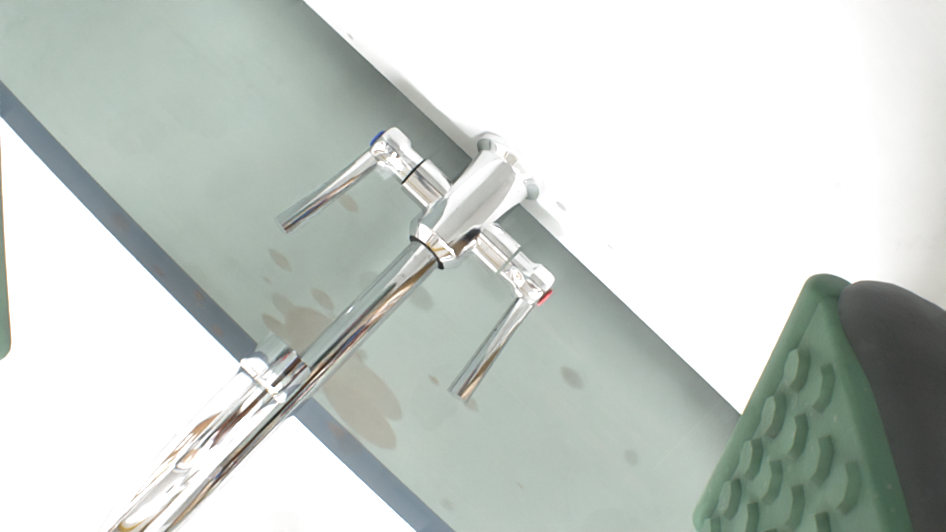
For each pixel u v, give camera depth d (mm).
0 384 667
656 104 648
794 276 640
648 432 739
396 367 718
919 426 57
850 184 657
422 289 734
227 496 678
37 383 672
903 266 652
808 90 666
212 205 721
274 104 746
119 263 701
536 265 673
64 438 667
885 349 62
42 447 663
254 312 710
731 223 640
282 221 653
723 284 632
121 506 429
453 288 738
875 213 656
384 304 649
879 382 60
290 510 684
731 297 631
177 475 426
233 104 740
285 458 691
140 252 705
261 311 711
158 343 693
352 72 762
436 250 657
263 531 677
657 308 700
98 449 670
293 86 751
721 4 668
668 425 743
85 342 684
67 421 670
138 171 717
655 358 753
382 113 759
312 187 737
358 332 642
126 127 723
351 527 688
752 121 656
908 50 683
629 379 746
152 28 743
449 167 758
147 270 703
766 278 637
